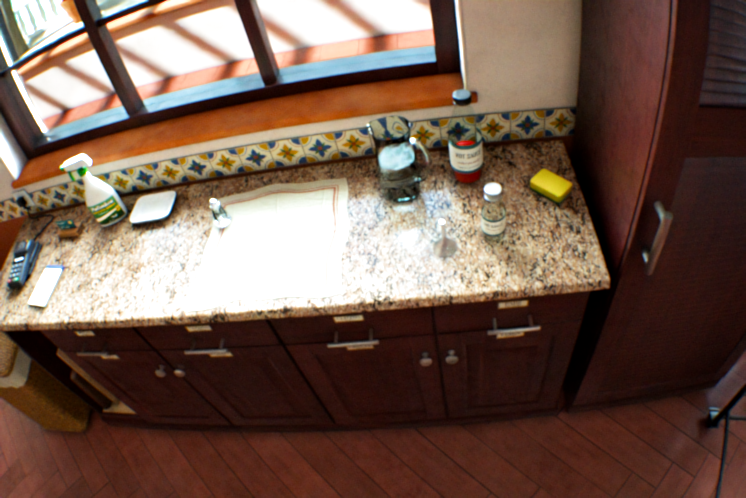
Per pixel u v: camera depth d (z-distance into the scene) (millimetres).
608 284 1102
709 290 1175
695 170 863
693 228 995
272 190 1476
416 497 1709
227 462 1902
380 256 1254
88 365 1559
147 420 1938
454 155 1296
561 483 1637
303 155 1504
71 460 1977
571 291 1118
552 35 1173
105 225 1522
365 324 1286
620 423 1724
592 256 1144
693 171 864
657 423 1685
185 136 1435
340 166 1491
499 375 1513
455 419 1815
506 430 1807
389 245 1271
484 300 1147
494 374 1507
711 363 1523
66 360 1716
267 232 1373
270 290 1246
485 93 1326
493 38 1194
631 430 1696
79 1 1170
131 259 1409
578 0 1085
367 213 1352
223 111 1480
